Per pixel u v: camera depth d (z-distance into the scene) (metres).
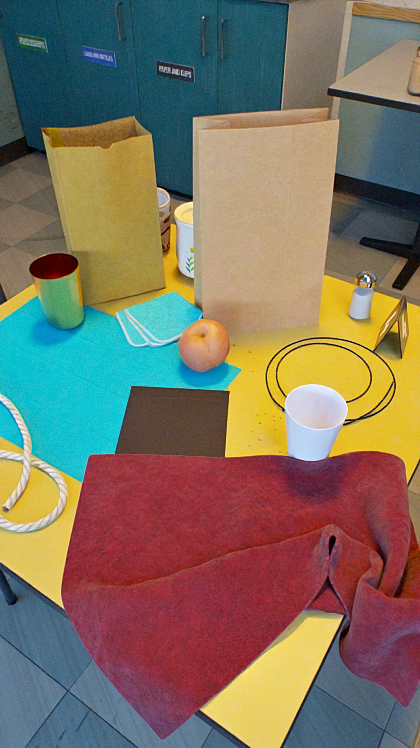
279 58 2.140
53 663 1.267
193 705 0.537
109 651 0.577
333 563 0.619
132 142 0.839
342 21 2.438
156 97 2.553
